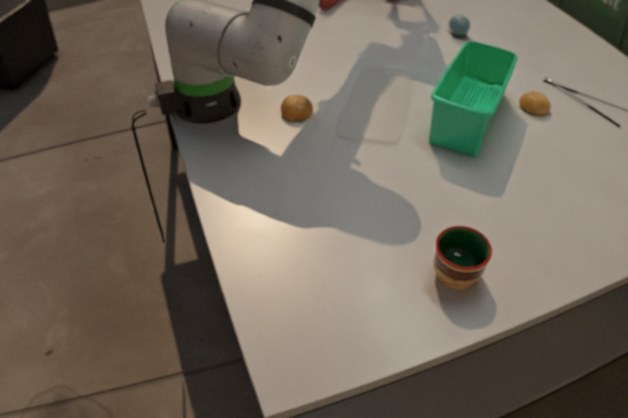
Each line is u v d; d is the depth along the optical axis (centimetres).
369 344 79.5
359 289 86.9
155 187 208.3
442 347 78.9
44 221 194.9
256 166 108.5
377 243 93.9
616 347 130.1
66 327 161.6
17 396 143.1
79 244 186.9
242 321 82.5
